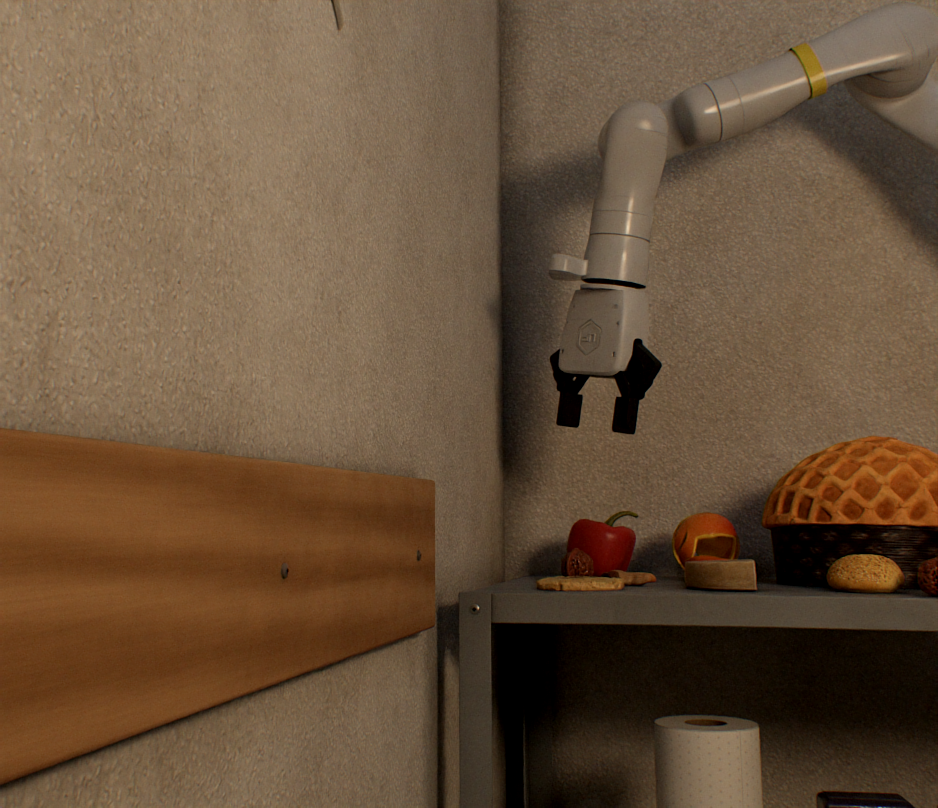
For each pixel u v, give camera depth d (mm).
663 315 1680
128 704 617
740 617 1222
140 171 684
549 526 1684
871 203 1642
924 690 1576
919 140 1511
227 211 797
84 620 577
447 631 1355
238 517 751
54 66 604
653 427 1669
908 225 1631
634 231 1452
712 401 1657
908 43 1462
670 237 1689
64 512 562
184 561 679
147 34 699
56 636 555
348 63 1059
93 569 586
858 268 1637
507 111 1749
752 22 1694
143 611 632
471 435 1502
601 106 1724
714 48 1701
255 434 832
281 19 905
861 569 1266
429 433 1298
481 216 1597
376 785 1086
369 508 1015
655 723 1357
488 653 1262
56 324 597
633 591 1281
